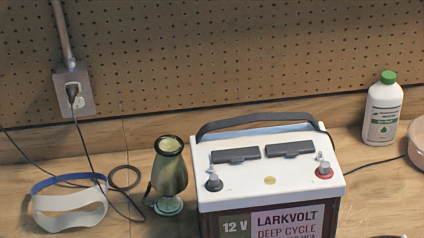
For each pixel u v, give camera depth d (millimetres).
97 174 1439
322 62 1407
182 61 1364
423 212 1345
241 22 1317
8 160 1499
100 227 1355
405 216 1339
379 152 1481
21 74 1340
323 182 1141
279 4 1299
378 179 1419
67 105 1347
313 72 1423
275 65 1398
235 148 1199
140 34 1309
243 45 1355
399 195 1382
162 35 1316
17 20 1256
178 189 1309
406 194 1384
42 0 1234
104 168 1484
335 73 1432
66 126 1452
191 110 1466
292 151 1187
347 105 1506
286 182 1145
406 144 1496
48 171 1485
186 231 1336
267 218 1176
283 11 1311
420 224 1322
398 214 1344
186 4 1275
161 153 1249
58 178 1437
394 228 1317
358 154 1479
